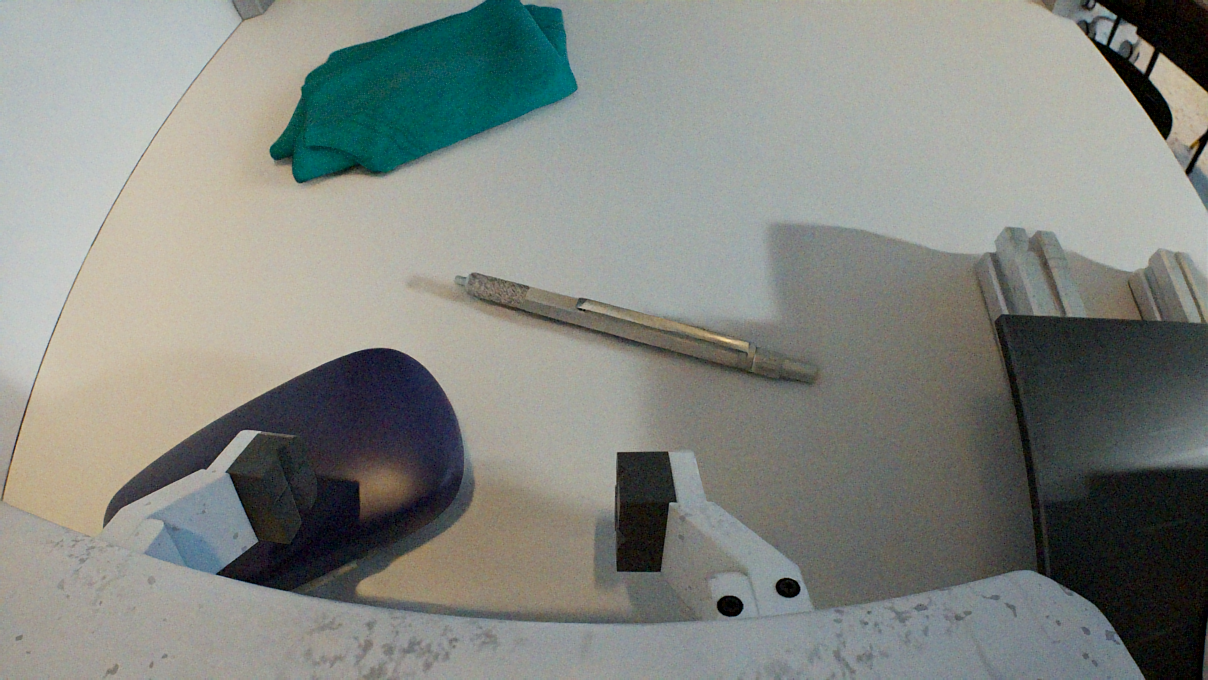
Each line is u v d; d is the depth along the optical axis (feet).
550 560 0.527
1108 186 0.706
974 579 0.467
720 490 0.548
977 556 0.478
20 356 0.657
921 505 0.515
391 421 0.483
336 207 0.782
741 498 0.542
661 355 0.624
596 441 0.583
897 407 0.569
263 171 0.853
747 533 0.256
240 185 0.845
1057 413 0.425
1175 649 0.283
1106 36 5.265
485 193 0.761
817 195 0.717
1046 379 0.443
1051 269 0.528
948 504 0.511
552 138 0.804
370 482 0.452
